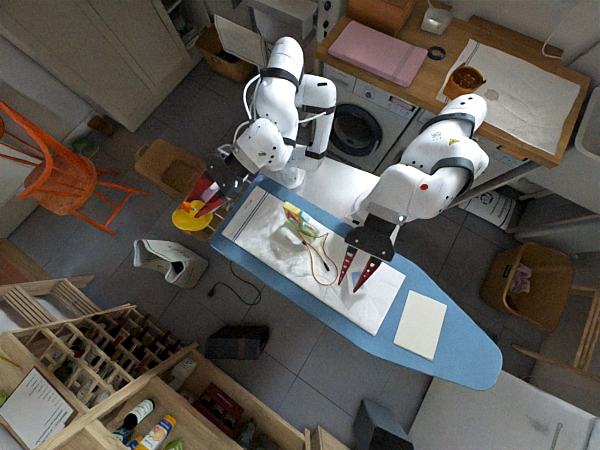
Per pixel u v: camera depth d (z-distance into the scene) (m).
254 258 0.753
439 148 0.339
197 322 1.577
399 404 1.414
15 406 0.818
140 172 1.646
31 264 1.718
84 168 1.386
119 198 1.840
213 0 1.826
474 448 0.976
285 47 0.419
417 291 0.710
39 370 0.851
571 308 1.433
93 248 1.739
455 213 1.719
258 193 0.809
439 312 0.690
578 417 0.745
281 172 0.773
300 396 1.443
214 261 1.683
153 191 1.847
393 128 1.213
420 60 0.954
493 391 1.040
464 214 1.715
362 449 1.179
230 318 1.577
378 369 1.468
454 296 1.568
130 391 0.926
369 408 1.316
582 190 1.056
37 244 1.762
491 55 0.979
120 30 1.480
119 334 1.526
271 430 1.303
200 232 1.641
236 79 2.050
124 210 1.812
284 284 0.729
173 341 1.514
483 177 1.174
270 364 1.496
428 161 0.353
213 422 1.117
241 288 1.627
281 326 1.554
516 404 0.928
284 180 0.831
